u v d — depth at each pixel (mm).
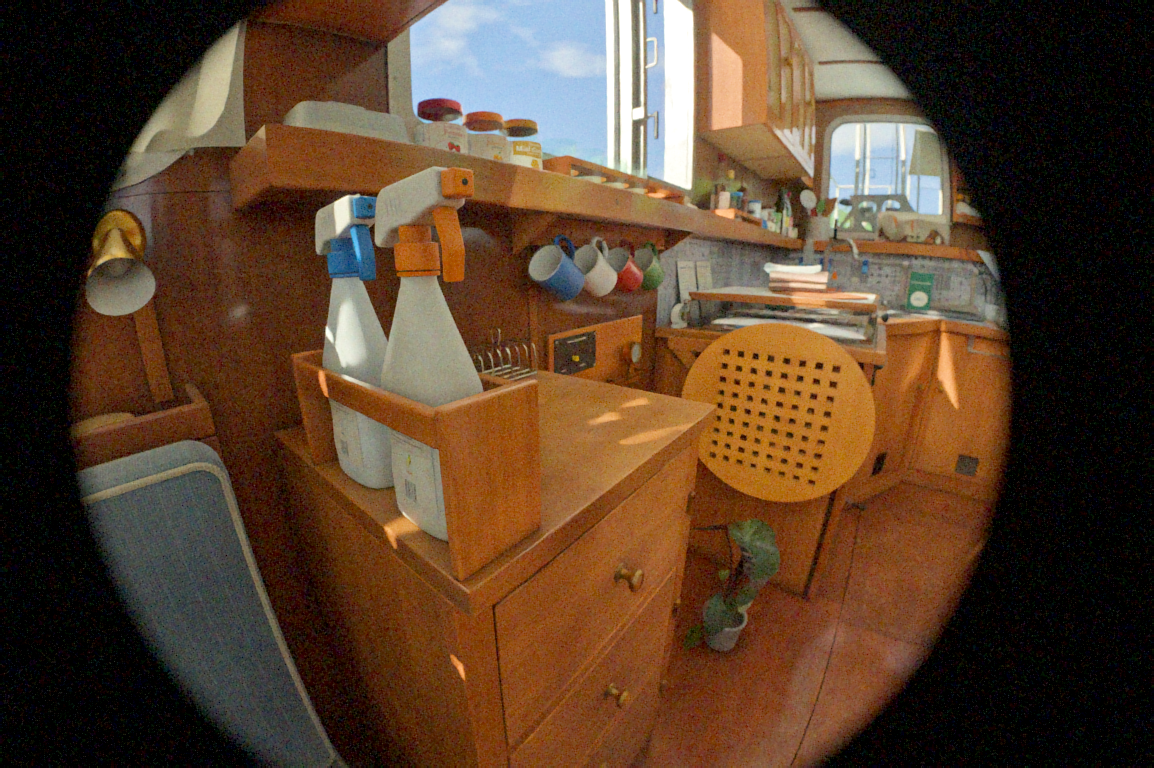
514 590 337
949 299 1860
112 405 383
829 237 2378
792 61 1378
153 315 401
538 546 312
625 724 652
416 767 520
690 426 525
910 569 1243
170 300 415
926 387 1662
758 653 1022
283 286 509
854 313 1892
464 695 315
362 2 415
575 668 451
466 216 705
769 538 903
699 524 1404
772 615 1143
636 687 649
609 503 389
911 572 1228
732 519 1318
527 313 865
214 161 418
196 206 415
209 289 444
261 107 440
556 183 630
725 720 852
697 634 994
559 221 839
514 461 288
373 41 515
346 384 319
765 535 914
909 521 1502
